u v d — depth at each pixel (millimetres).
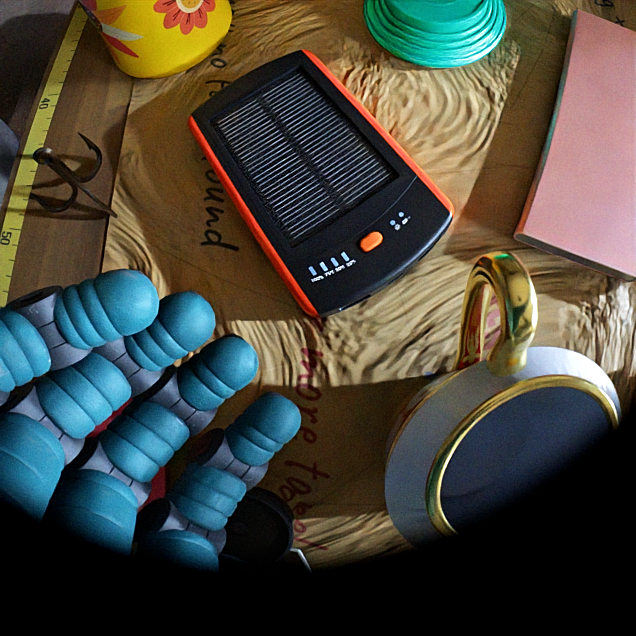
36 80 1621
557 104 194
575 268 150
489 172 192
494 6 239
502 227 174
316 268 169
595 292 139
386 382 144
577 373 68
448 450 65
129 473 61
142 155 242
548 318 140
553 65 218
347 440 131
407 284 170
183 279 192
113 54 275
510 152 195
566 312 139
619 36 206
